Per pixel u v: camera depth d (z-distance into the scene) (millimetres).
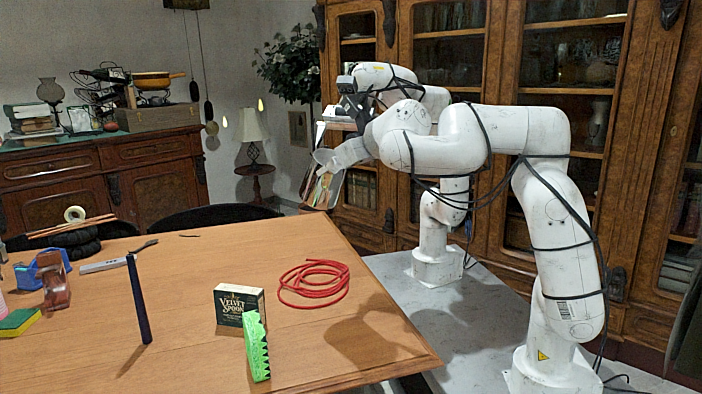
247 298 893
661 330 1695
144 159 2670
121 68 2930
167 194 2830
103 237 1626
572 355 755
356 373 776
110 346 879
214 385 760
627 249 1679
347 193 2888
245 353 841
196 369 802
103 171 2486
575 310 612
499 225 2040
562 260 594
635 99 1546
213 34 3372
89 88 2700
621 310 1745
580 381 753
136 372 800
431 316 1087
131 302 1043
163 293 1079
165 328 933
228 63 3517
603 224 1728
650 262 1659
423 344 847
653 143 1534
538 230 597
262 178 4006
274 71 2756
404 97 1040
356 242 2808
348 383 763
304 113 3511
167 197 2834
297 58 2755
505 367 899
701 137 1775
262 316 912
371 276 1123
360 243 2786
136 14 2933
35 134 2217
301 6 3249
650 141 1538
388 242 2570
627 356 1810
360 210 2715
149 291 1091
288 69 2704
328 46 2557
